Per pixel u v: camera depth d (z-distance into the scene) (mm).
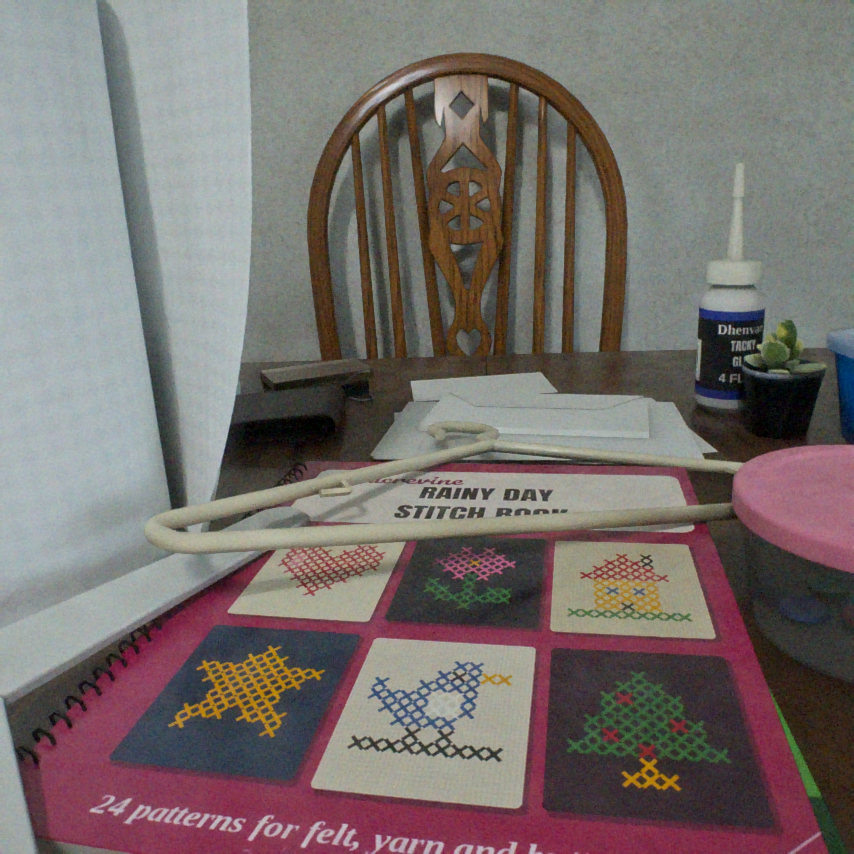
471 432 532
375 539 285
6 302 289
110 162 330
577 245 1220
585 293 1242
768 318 1230
